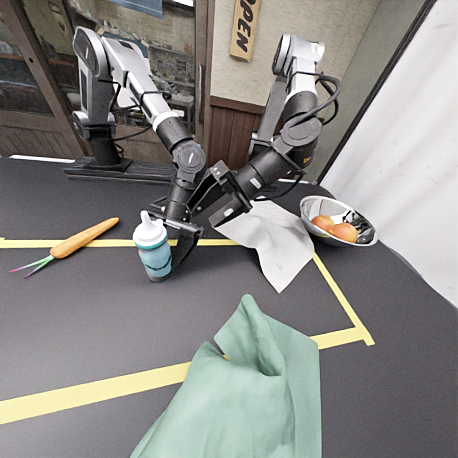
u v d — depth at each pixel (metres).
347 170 0.719
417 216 0.472
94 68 0.275
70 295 0.279
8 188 0.450
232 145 1.078
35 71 0.742
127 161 0.600
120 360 0.229
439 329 0.348
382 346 0.302
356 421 0.223
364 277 0.424
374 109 0.607
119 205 0.475
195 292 0.320
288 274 0.389
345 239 0.451
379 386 0.256
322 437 0.207
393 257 0.508
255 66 0.813
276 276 0.379
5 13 0.625
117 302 0.283
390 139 0.550
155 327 0.265
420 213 0.465
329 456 0.197
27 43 0.683
